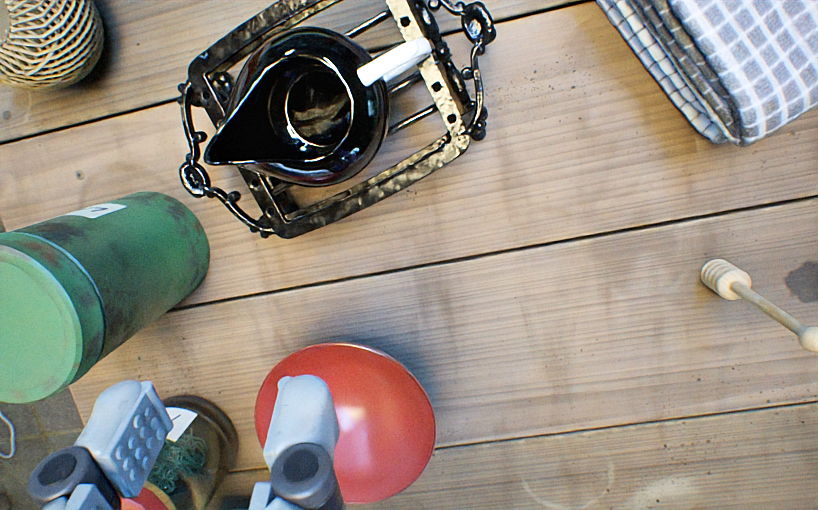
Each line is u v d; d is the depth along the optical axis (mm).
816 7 256
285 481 106
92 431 122
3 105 384
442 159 292
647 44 305
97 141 383
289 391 125
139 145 381
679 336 373
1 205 405
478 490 424
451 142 289
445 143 290
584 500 416
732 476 397
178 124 374
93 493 111
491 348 391
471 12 271
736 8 256
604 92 338
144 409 131
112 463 118
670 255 360
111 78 370
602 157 349
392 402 387
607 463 405
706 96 287
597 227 361
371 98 252
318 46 246
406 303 389
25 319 258
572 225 362
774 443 387
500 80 343
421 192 367
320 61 244
